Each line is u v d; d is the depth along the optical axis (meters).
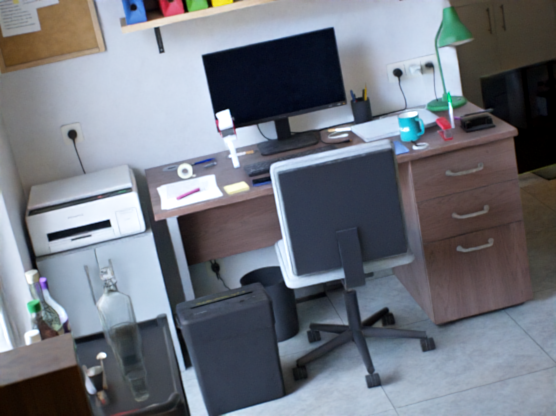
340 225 3.659
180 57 4.358
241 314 3.771
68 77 4.304
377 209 3.652
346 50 4.468
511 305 4.267
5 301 3.797
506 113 5.473
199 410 3.953
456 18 4.130
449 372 3.866
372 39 4.474
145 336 2.919
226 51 4.202
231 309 3.767
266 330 3.815
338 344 4.045
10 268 3.819
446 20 4.135
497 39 6.834
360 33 4.458
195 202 3.876
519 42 6.864
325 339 4.310
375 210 3.653
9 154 4.218
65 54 4.255
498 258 4.141
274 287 4.268
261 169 4.052
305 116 4.520
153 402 2.549
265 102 4.285
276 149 4.292
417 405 3.692
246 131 4.494
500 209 4.082
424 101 4.591
